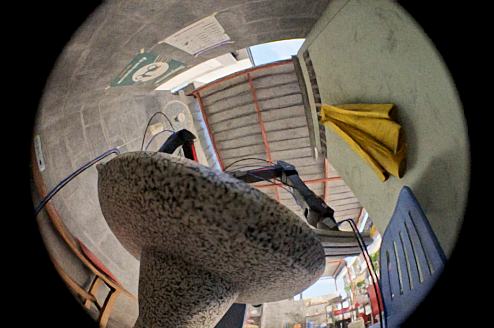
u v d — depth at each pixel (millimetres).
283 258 183
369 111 364
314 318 2784
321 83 917
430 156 152
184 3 226
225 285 251
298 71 1331
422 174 195
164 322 114
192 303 180
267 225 172
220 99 2392
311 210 381
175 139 554
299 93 2031
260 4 346
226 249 185
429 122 133
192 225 169
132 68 517
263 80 2061
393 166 306
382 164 370
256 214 169
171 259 236
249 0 308
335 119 749
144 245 257
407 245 169
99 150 658
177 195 159
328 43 535
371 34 201
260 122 2332
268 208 175
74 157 407
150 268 211
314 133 1607
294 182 535
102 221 577
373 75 332
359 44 305
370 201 566
